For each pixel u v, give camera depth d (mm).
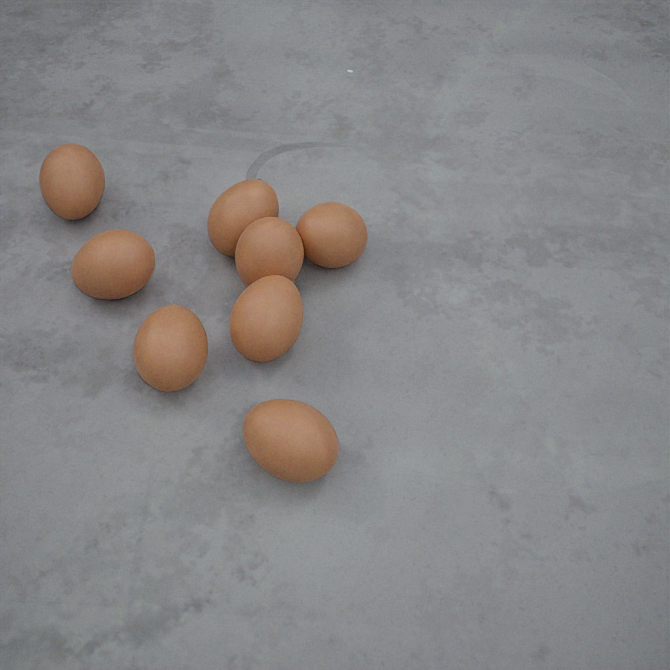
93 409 515
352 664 430
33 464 493
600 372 539
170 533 469
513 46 741
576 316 565
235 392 525
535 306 569
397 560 462
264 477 491
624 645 438
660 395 529
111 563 458
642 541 472
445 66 723
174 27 749
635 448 506
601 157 658
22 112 677
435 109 689
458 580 456
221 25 752
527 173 646
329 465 469
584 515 480
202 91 697
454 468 496
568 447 506
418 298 572
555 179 643
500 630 441
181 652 431
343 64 722
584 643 438
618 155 660
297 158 651
